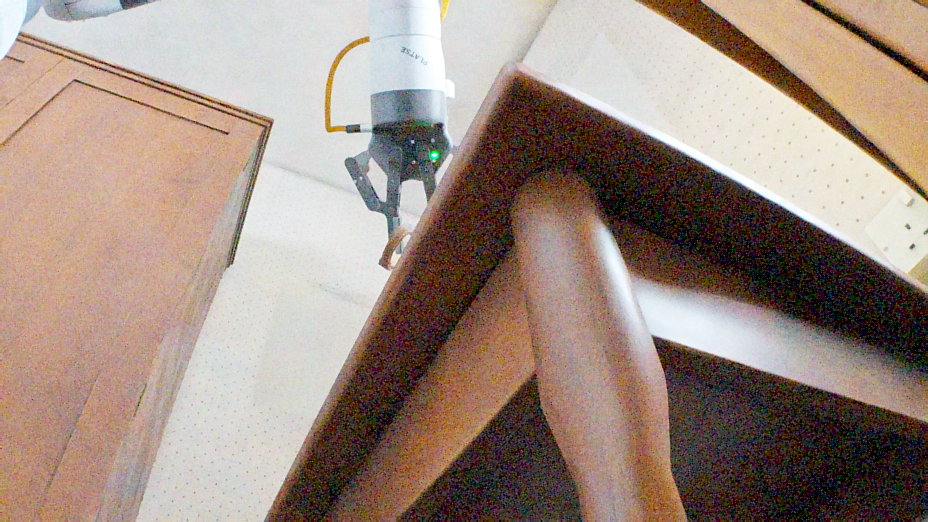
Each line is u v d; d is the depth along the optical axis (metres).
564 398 0.169
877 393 0.267
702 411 0.382
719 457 0.429
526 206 0.243
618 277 0.200
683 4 0.212
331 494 0.441
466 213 0.266
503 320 0.256
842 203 0.669
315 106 2.265
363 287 2.139
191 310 1.248
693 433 0.401
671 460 0.426
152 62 2.096
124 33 2.008
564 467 0.422
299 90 2.216
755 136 0.866
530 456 0.409
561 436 0.168
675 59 1.159
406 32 0.519
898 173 0.267
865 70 0.114
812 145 0.745
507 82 0.227
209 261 1.316
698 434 0.403
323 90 2.222
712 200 0.265
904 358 0.330
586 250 0.208
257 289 1.897
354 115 2.299
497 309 0.267
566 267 0.203
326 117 0.560
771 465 0.449
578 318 0.184
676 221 0.273
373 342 0.322
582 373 0.168
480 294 0.293
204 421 1.466
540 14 2.054
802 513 0.505
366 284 2.158
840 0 0.126
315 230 2.250
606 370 0.166
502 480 0.431
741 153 0.887
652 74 1.232
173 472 1.320
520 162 0.249
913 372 0.320
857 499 0.454
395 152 0.549
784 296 0.298
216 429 1.466
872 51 0.114
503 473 0.424
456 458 0.256
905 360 0.328
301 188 2.403
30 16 0.348
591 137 0.242
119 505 0.877
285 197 2.313
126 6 0.463
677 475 0.444
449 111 2.303
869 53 0.114
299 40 2.084
